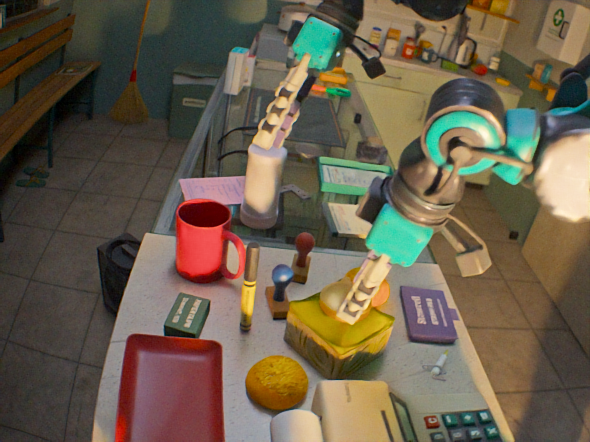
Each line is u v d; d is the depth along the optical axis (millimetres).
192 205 686
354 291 528
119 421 422
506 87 3186
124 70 3053
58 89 2335
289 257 795
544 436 1766
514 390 1961
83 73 2634
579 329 2352
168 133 3102
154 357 534
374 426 488
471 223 3170
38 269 1693
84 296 1696
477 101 380
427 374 652
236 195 912
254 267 574
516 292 2612
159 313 603
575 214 397
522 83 3252
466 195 3530
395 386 618
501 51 3587
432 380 644
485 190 3637
